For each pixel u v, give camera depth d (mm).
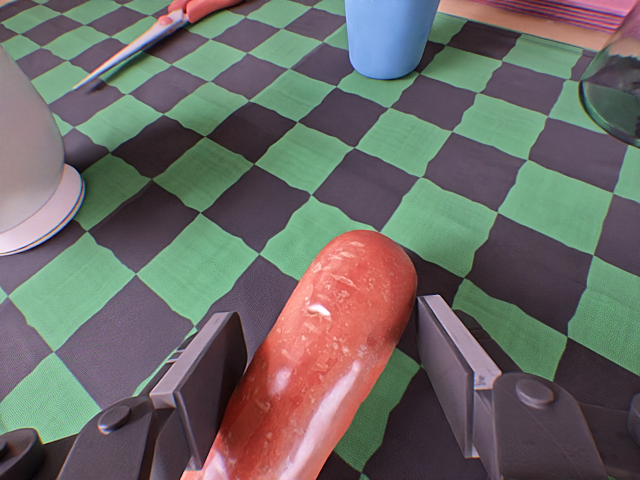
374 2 153
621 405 99
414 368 109
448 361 66
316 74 204
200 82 207
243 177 161
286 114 185
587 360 107
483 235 133
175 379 63
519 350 110
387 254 88
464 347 63
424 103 182
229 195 155
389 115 178
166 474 56
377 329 80
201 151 173
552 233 133
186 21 243
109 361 117
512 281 123
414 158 160
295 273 131
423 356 88
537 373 106
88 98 206
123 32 251
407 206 144
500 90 184
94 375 115
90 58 232
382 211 144
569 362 107
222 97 197
